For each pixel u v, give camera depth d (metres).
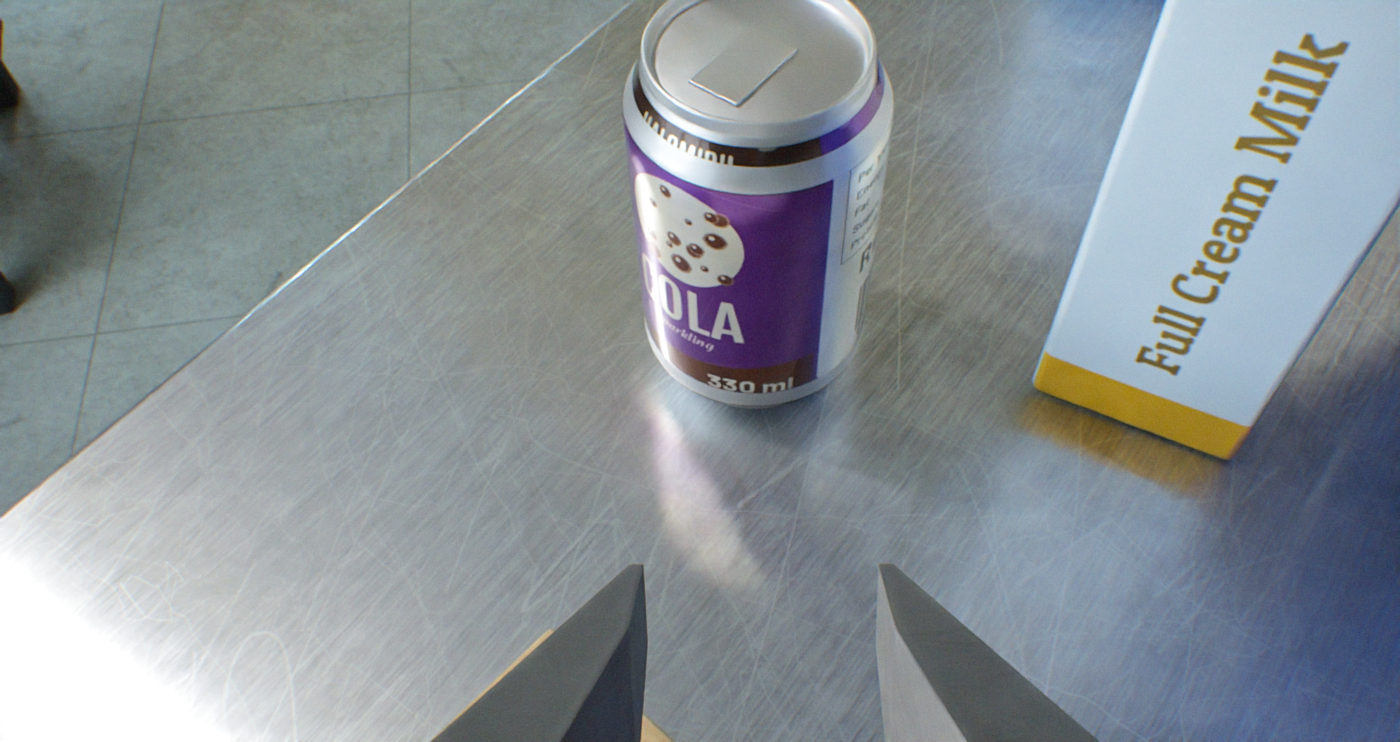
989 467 0.338
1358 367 0.356
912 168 0.409
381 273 0.386
